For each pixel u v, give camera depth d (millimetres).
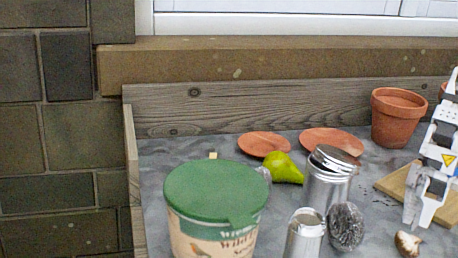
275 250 674
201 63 949
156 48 912
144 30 995
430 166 680
